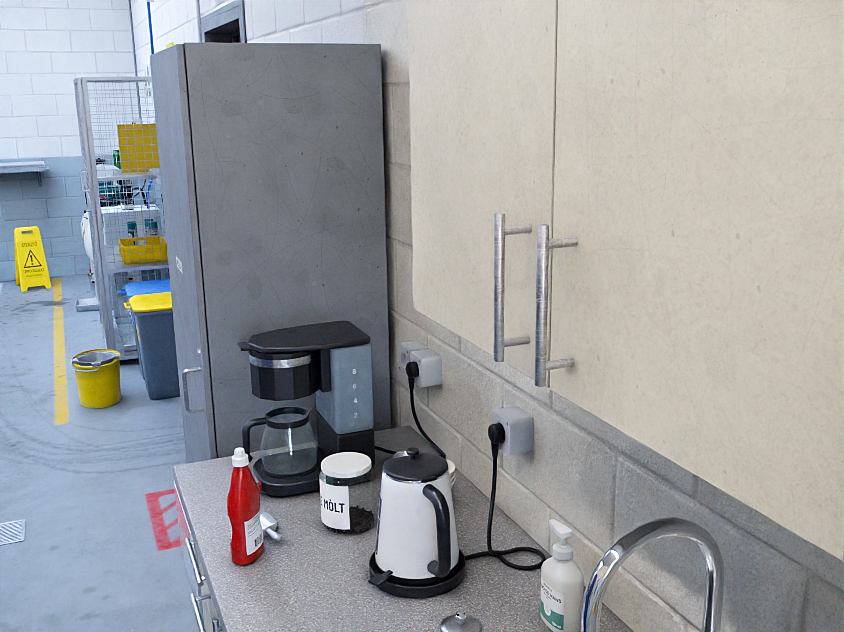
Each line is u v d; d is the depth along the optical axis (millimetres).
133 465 4277
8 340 6506
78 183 8650
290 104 2096
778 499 651
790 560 1092
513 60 948
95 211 5582
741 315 666
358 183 2208
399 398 2388
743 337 667
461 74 1072
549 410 1620
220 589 1567
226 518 1828
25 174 8445
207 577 1638
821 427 605
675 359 746
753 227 644
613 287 820
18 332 6723
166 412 4983
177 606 3094
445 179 1151
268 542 1728
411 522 1516
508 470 1801
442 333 2049
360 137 2183
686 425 742
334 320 2266
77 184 8648
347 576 1602
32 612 3072
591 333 864
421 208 1240
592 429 1482
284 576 1606
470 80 1051
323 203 2184
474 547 1697
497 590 1550
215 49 2000
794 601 1089
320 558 1666
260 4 3377
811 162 588
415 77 1207
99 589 3208
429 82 1165
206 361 2158
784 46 599
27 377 5642
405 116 2113
